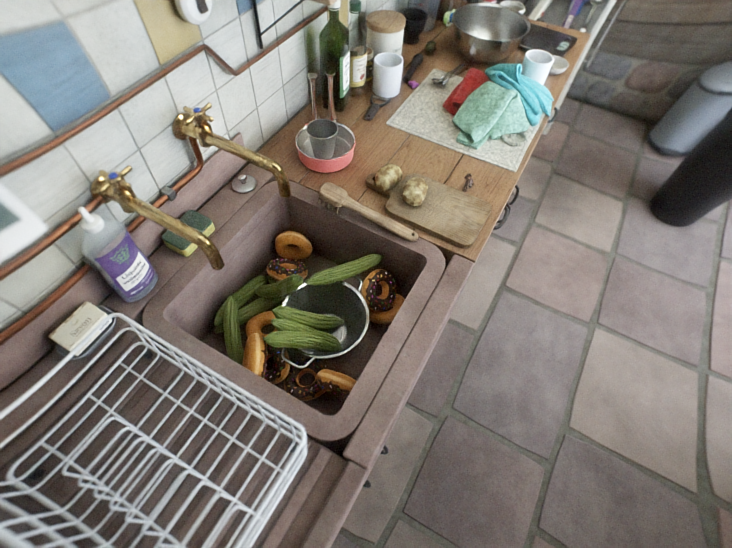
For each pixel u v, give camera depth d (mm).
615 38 2427
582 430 1577
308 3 992
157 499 645
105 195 711
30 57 560
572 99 2772
